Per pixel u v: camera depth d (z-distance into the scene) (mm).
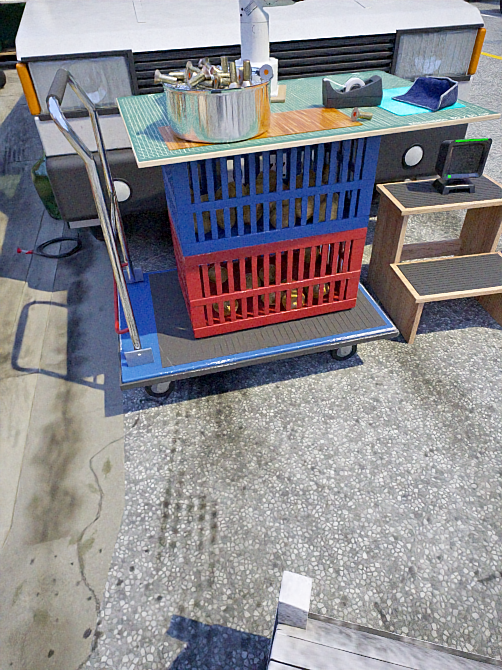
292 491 1248
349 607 1024
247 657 958
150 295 1662
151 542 1153
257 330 1486
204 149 993
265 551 1126
